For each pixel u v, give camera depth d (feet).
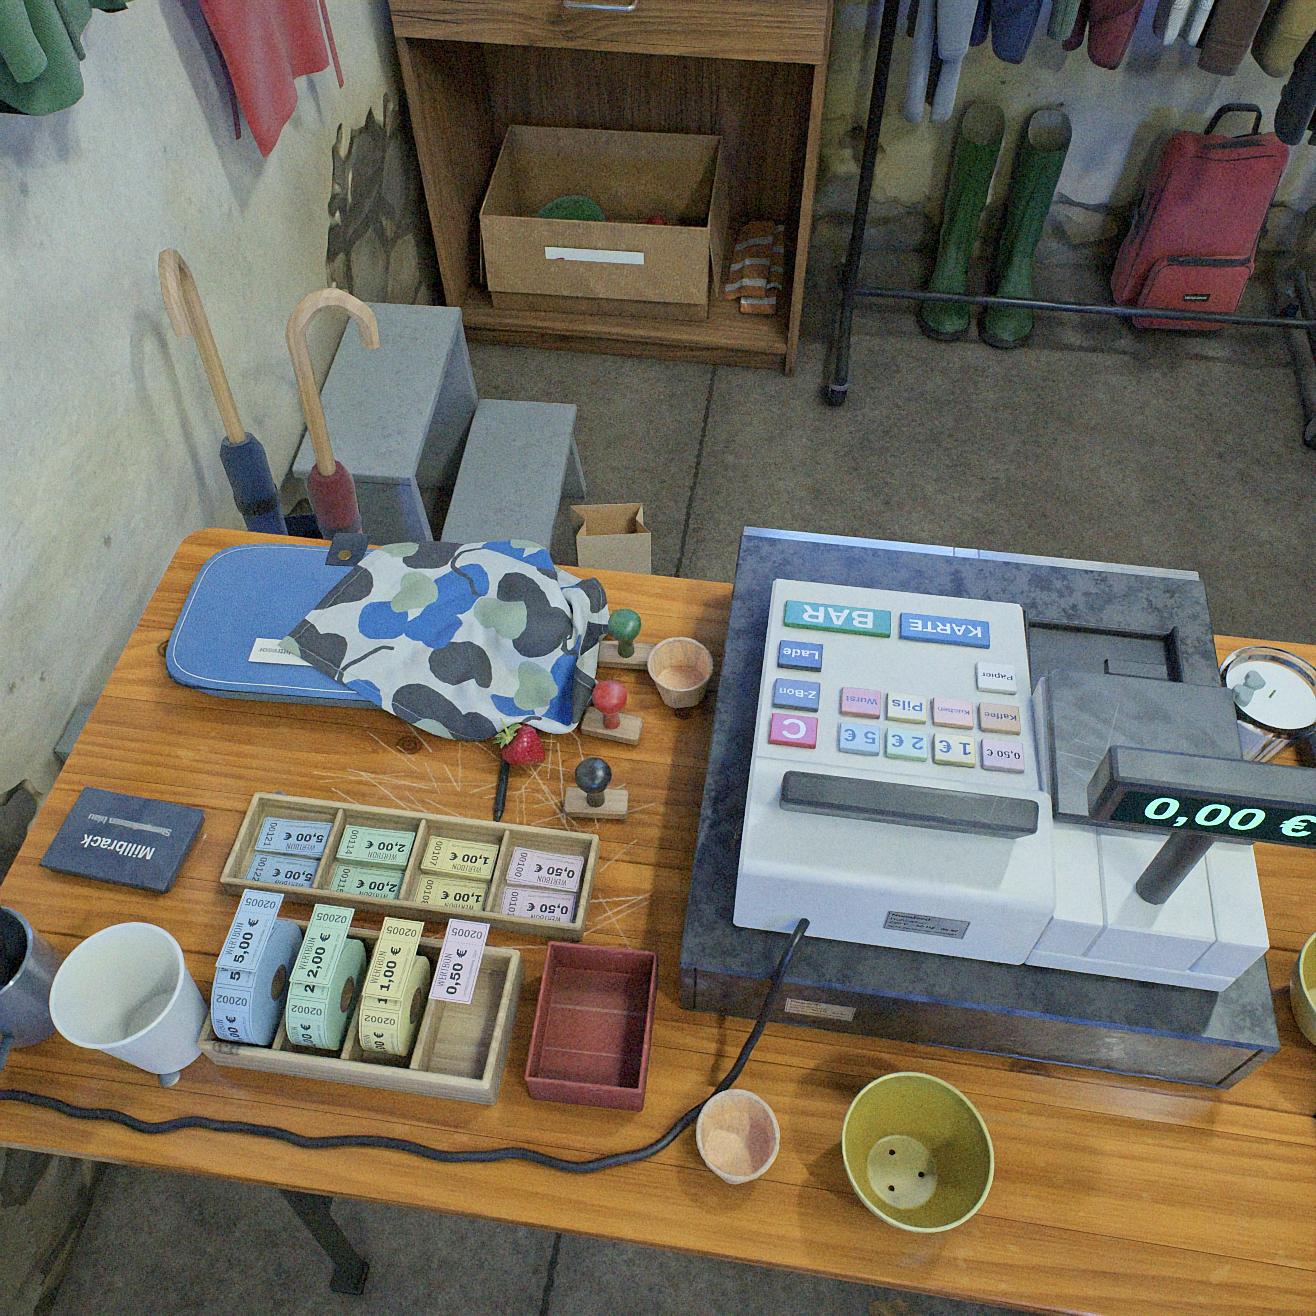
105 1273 4.962
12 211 3.893
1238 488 7.503
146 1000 3.002
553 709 3.541
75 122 4.168
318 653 3.492
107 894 3.220
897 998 2.711
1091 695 2.787
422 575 3.659
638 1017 2.991
